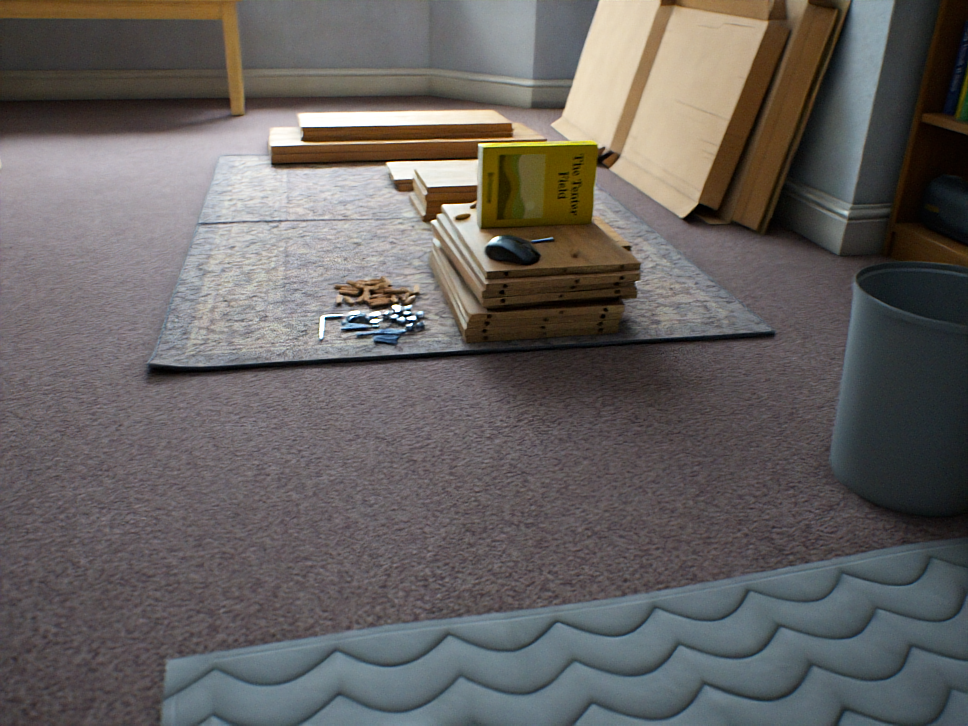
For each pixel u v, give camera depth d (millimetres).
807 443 1311
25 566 1016
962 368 1037
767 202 2222
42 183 2540
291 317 1678
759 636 937
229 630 931
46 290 1791
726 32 2362
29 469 1198
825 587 1012
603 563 1046
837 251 2121
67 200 2387
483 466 1232
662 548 1075
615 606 974
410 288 1830
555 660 900
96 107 3643
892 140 2032
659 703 852
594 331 1634
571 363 1540
